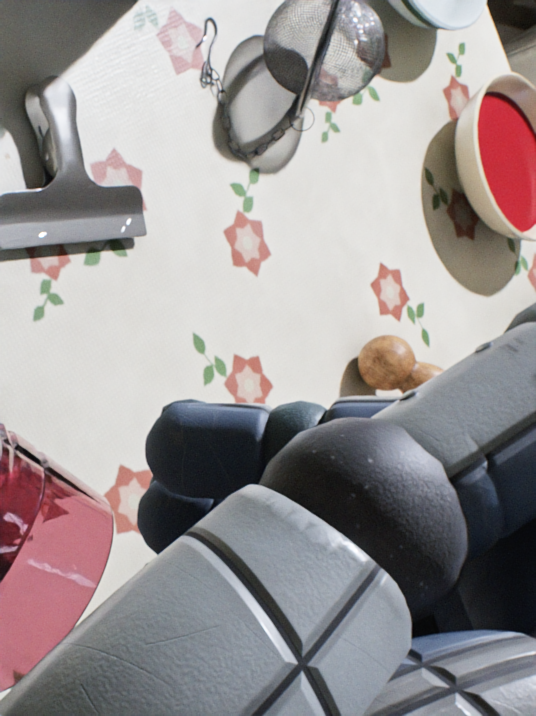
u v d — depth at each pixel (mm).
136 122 509
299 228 572
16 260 460
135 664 101
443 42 671
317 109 591
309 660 100
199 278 524
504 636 110
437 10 648
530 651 108
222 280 533
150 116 515
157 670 100
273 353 550
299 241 571
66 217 470
